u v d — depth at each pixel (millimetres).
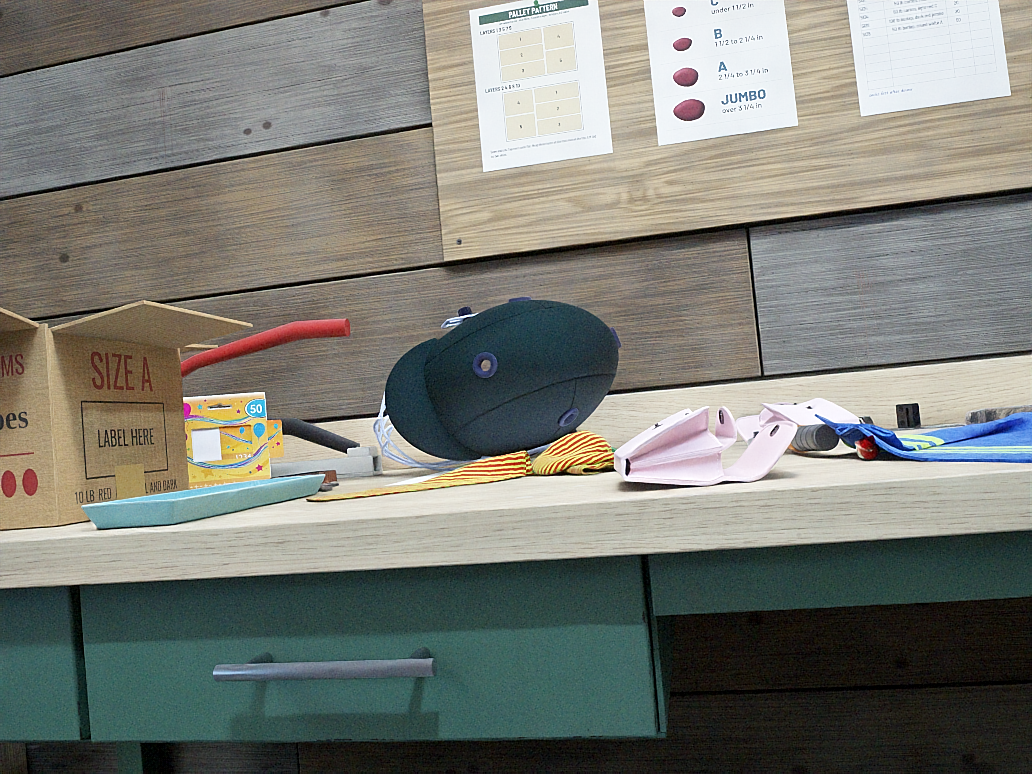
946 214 1271
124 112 1561
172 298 1531
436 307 1429
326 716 637
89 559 636
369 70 1465
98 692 677
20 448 761
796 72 1304
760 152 1311
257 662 626
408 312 1438
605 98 1361
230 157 1517
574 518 563
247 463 1189
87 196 1573
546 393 1047
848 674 1280
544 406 1056
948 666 1252
